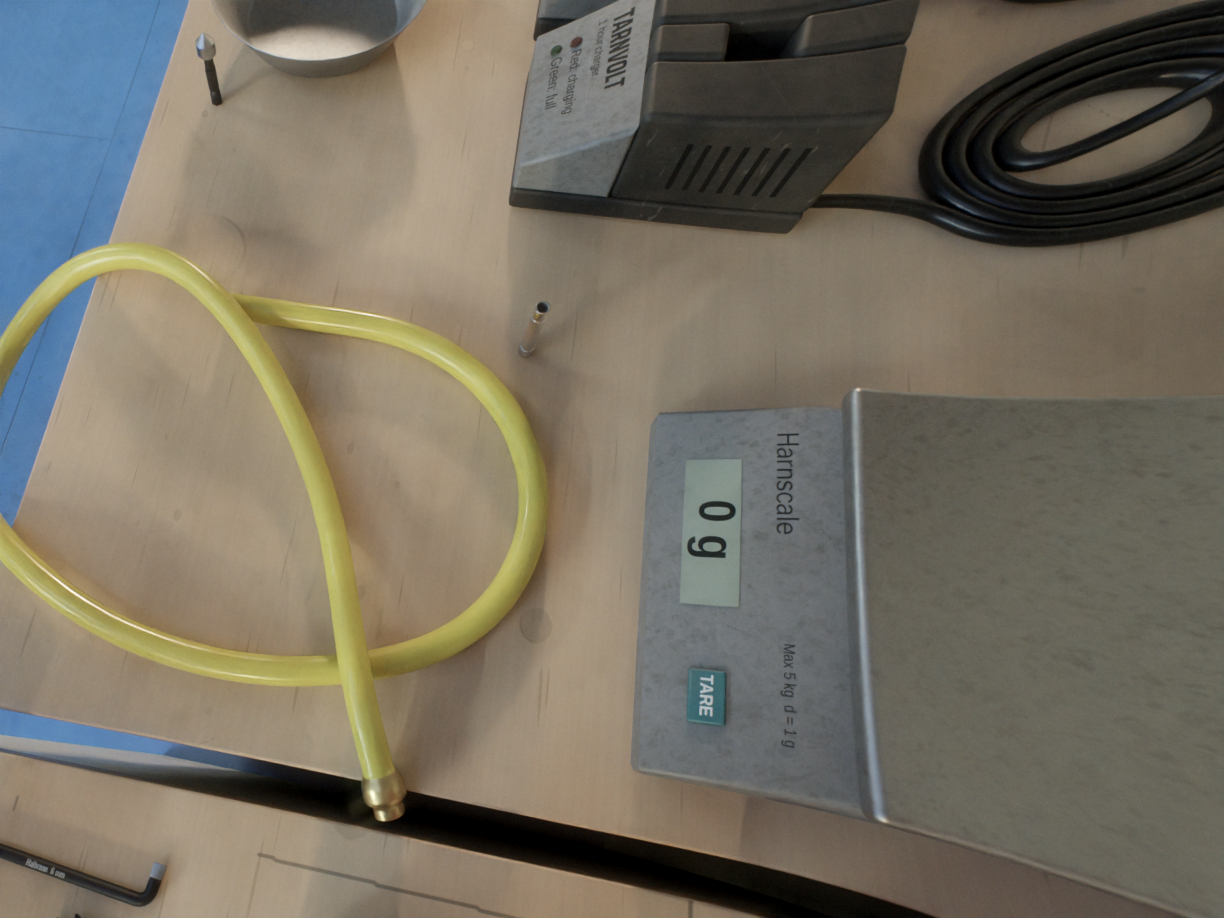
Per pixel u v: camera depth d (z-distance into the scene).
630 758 0.351
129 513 0.405
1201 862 0.283
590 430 0.406
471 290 0.439
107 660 0.379
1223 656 0.302
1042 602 0.309
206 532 0.399
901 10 0.385
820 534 0.336
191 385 0.429
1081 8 0.465
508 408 0.396
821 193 0.408
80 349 0.441
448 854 0.341
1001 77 0.450
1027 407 0.335
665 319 0.426
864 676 0.303
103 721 0.369
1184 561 0.313
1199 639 0.304
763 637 0.330
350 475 0.405
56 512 0.407
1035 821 0.285
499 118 0.480
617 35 0.418
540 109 0.429
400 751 0.357
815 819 0.339
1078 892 0.331
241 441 0.416
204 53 0.458
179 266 0.420
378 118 0.485
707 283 0.432
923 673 0.301
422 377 0.422
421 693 0.365
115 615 0.370
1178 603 0.308
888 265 0.428
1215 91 0.438
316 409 0.420
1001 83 0.450
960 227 0.426
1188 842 0.285
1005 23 0.469
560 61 0.433
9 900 0.345
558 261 0.442
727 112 0.377
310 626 0.379
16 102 1.726
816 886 0.642
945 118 0.447
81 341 0.442
